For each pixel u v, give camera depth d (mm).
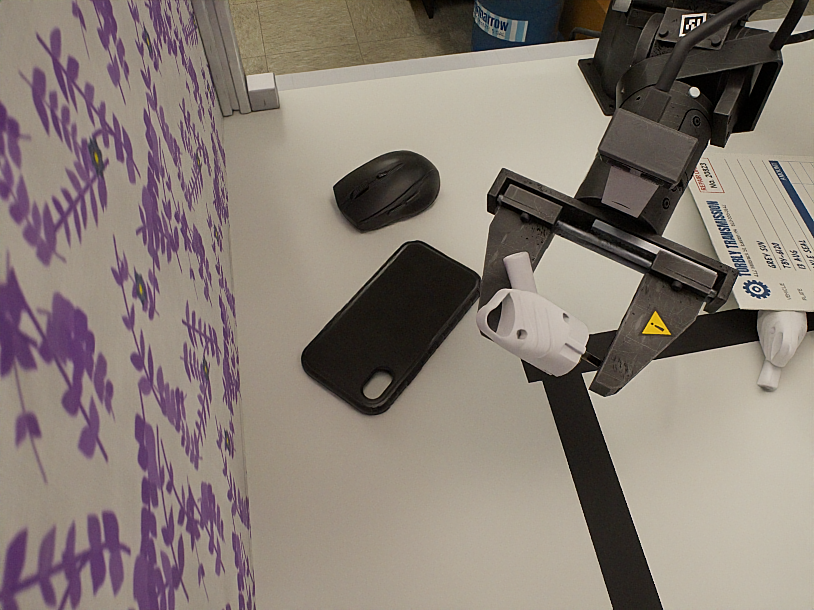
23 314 173
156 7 422
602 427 510
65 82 232
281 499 478
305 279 583
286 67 2136
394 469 491
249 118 693
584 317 564
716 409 519
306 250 600
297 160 661
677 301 376
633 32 641
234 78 658
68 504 182
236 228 613
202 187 494
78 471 192
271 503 477
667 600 443
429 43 2208
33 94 202
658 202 384
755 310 569
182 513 296
